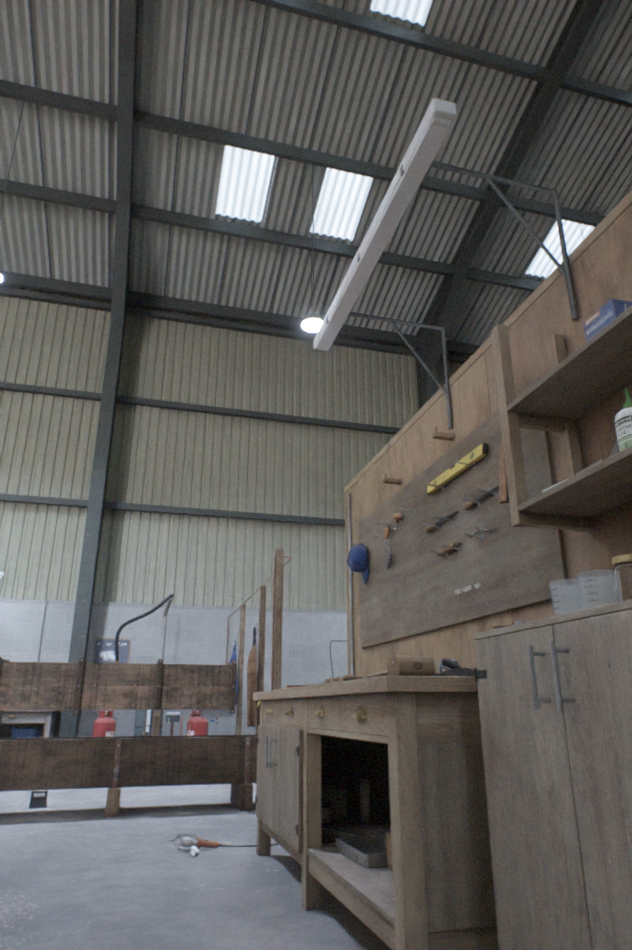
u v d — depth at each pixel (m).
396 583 3.724
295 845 2.794
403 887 1.766
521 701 1.666
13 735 8.891
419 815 1.840
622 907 1.274
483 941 1.787
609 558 2.061
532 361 2.591
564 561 2.268
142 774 5.119
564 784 1.475
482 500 2.844
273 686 5.842
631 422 1.764
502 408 2.226
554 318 2.470
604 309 1.910
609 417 2.120
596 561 2.119
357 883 2.165
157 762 5.176
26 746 4.967
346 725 2.351
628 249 2.103
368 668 4.101
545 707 1.567
